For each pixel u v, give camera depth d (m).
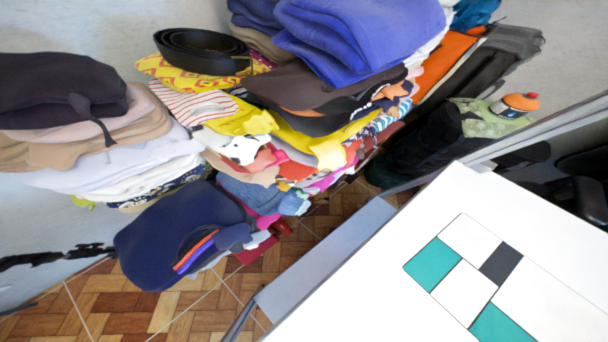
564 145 0.918
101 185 0.250
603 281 0.366
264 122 0.257
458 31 0.538
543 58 0.749
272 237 1.042
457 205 0.442
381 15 0.216
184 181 0.395
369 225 0.952
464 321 0.318
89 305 0.879
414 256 0.371
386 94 0.313
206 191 0.317
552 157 0.989
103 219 0.771
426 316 0.320
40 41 0.324
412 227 0.406
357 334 0.303
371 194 1.285
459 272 0.359
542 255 0.388
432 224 0.412
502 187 0.477
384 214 0.989
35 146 0.213
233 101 0.288
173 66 0.289
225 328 0.859
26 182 0.220
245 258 0.977
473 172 0.499
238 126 0.263
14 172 0.219
